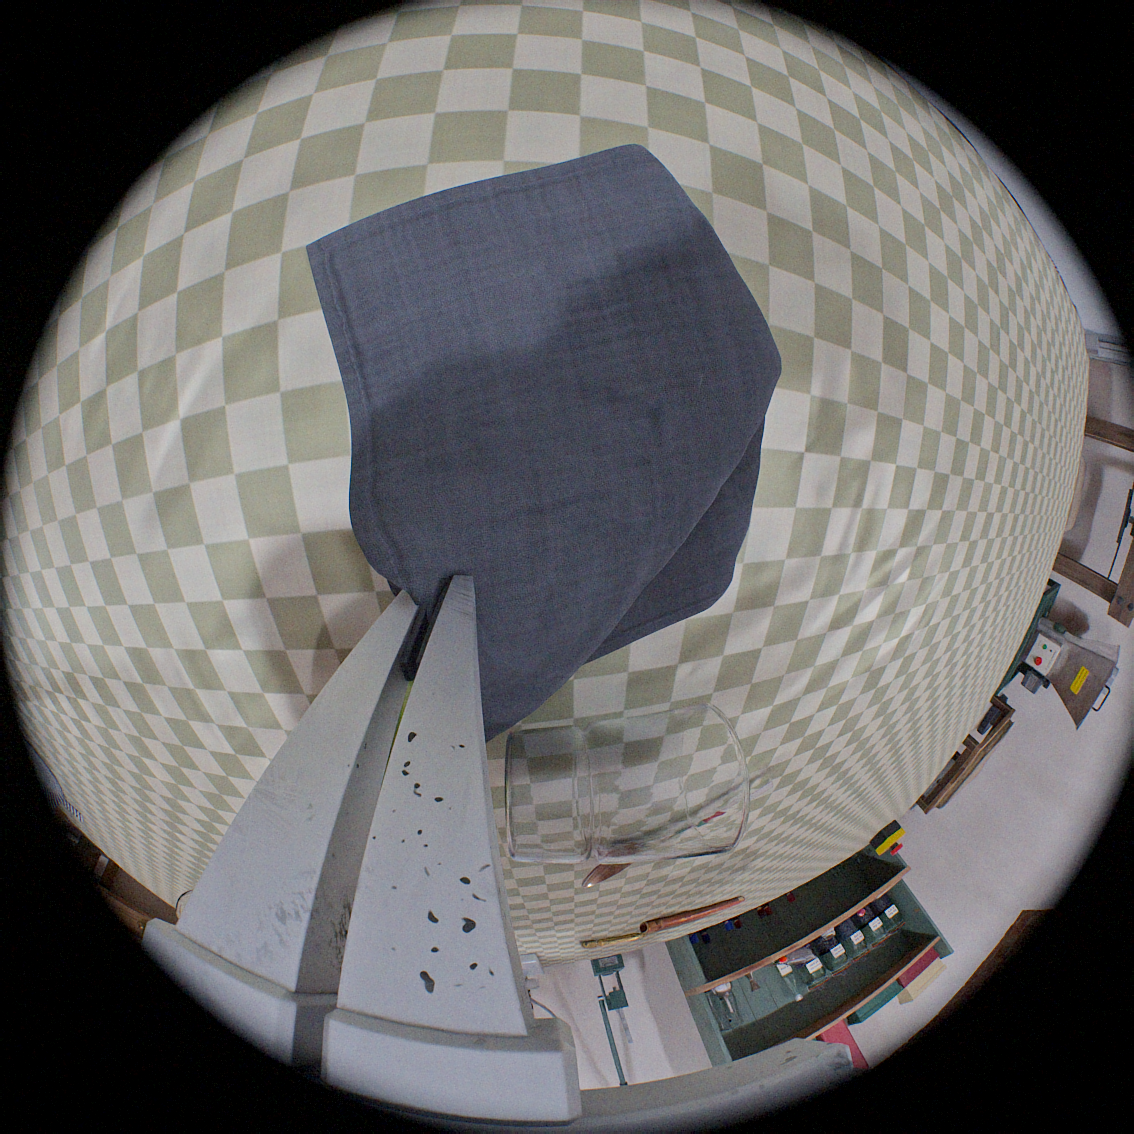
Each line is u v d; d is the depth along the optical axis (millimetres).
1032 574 320
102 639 103
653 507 121
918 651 255
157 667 119
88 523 82
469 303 102
